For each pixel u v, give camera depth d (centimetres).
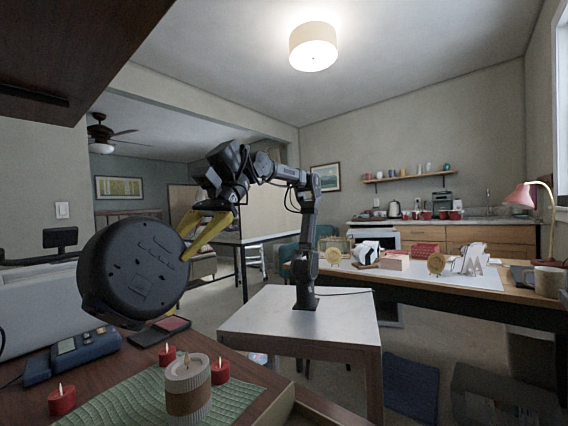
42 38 23.5
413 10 171.8
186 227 46.4
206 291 350.9
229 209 45.9
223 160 49.2
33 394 49.0
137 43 25.0
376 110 327.3
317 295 89.0
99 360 59.5
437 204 268.8
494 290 96.3
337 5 163.7
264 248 480.8
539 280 88.6
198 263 381.2
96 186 486.5
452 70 255.5
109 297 29.1
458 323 220.0
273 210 232.6
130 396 46.8
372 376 57.0
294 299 86.5
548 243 175.1
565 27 144.0
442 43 210.2
